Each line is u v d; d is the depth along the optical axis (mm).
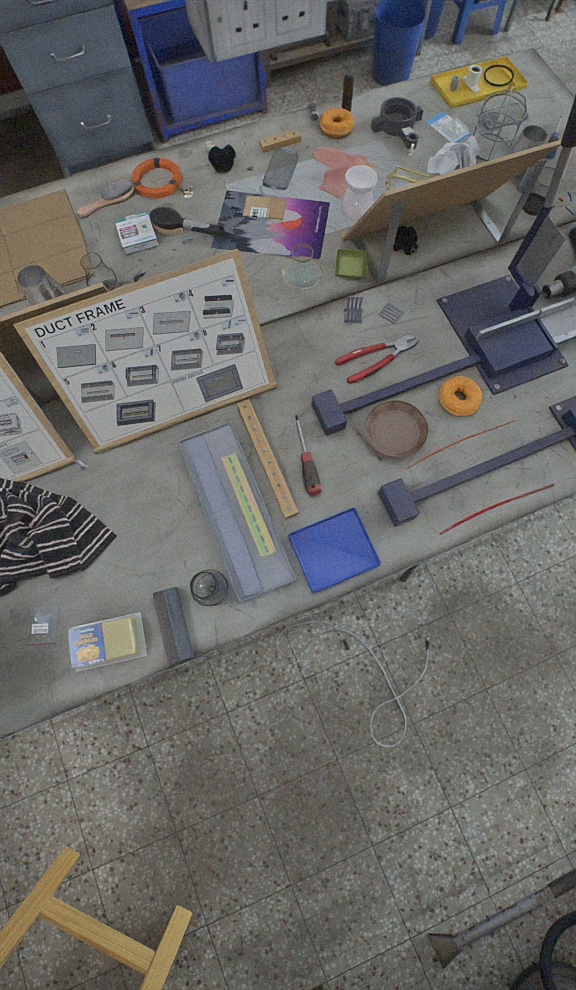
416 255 1275
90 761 1647
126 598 1012
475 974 1483
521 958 1496
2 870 1547
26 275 1126
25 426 1002
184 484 1085
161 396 1069
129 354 984
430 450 1116
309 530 1054
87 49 1914
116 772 1639
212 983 1468
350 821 1606
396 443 1113
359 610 1808
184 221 1247
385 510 1074
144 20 2276
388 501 1031
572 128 859
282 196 1327
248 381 1122
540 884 1557
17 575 1002
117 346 965
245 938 1505
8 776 1629
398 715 1705
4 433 996
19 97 2499
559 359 1182
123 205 1314
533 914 1532
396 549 1049
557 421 1140
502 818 1613
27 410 982
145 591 1017
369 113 1428
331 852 1579
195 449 1093
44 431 1024
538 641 1783
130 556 1037
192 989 1463
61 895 1530
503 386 1157
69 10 1780
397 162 1371
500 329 1141
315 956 1493
